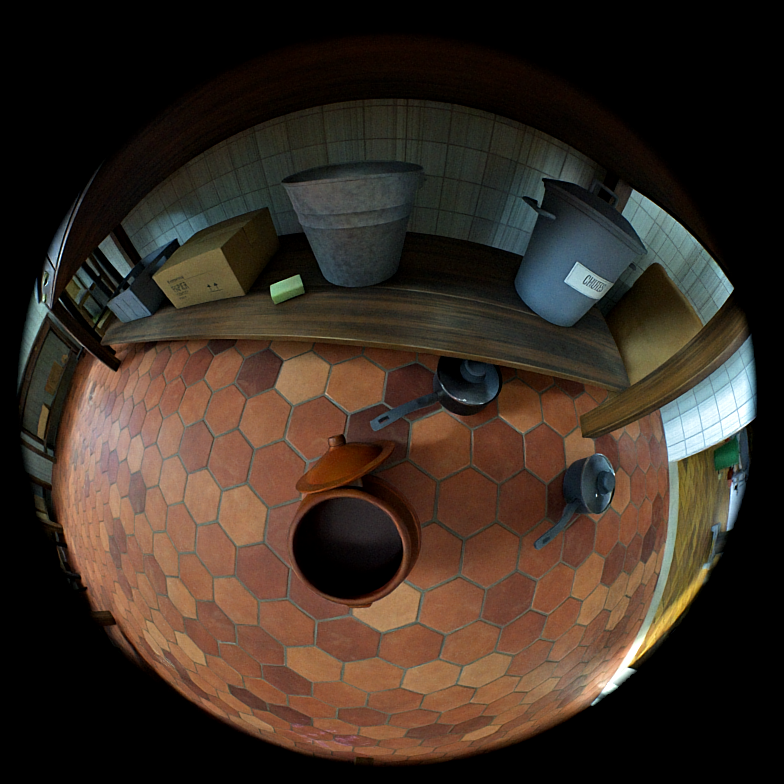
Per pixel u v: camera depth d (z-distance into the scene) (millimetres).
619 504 413
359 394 576
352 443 407
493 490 473
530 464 495
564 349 407
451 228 646
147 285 412
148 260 490
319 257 404
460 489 477
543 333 423
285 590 364
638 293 383
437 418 550
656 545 285
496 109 150
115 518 335
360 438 528
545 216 251
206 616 278
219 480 469
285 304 449
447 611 349
